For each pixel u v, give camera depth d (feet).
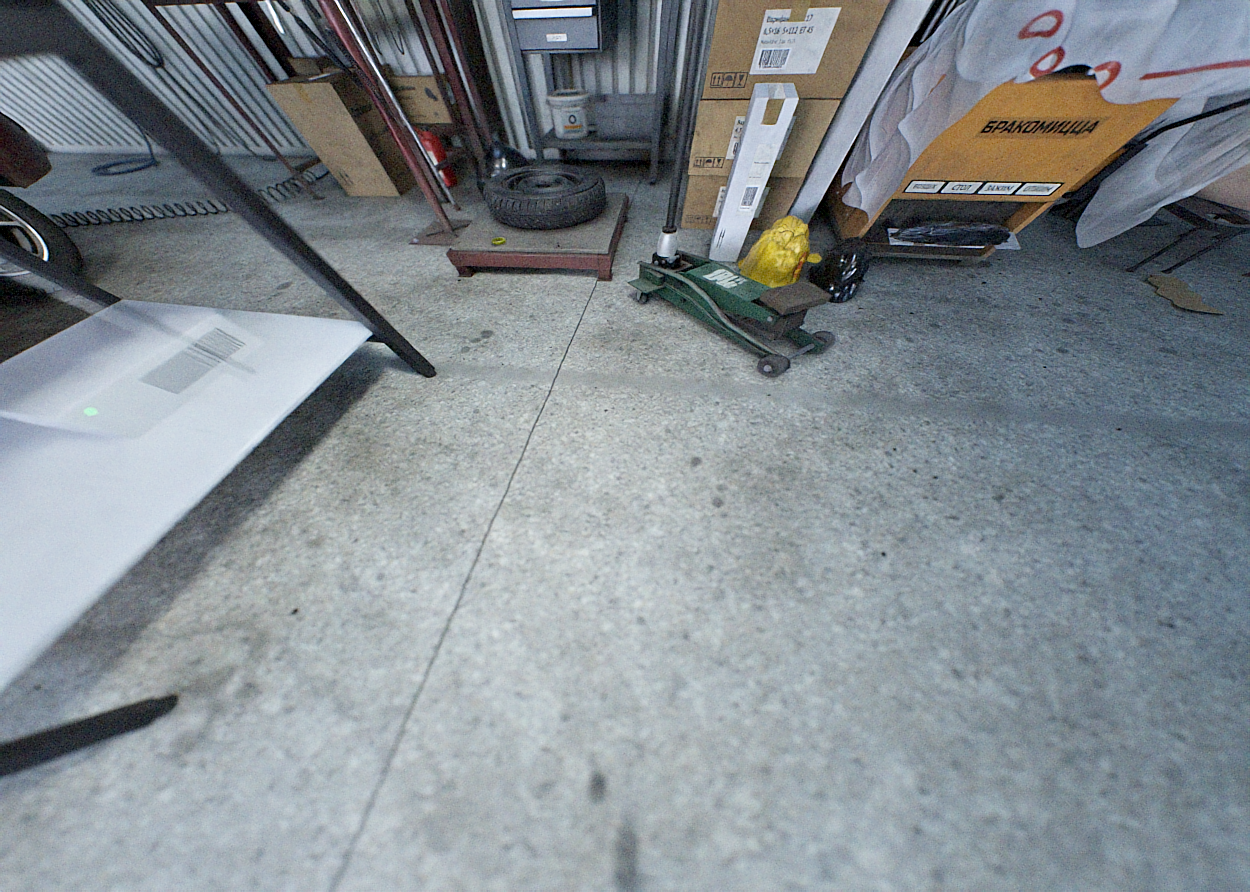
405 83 5.627
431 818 1.556
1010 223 3.731
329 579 2.195
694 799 1.566
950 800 1.540
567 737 1.707
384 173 5.721
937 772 1.594
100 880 1.476
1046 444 2.632
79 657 1.978
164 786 1.645
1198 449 2.566
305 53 6.008
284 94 4.783
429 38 5.570
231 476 2.684
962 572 2.106
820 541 2.245
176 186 6.757
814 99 3.453
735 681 1.820
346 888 1.443
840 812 1.529
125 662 1.956
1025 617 1.954
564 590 2.114
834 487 2.472
